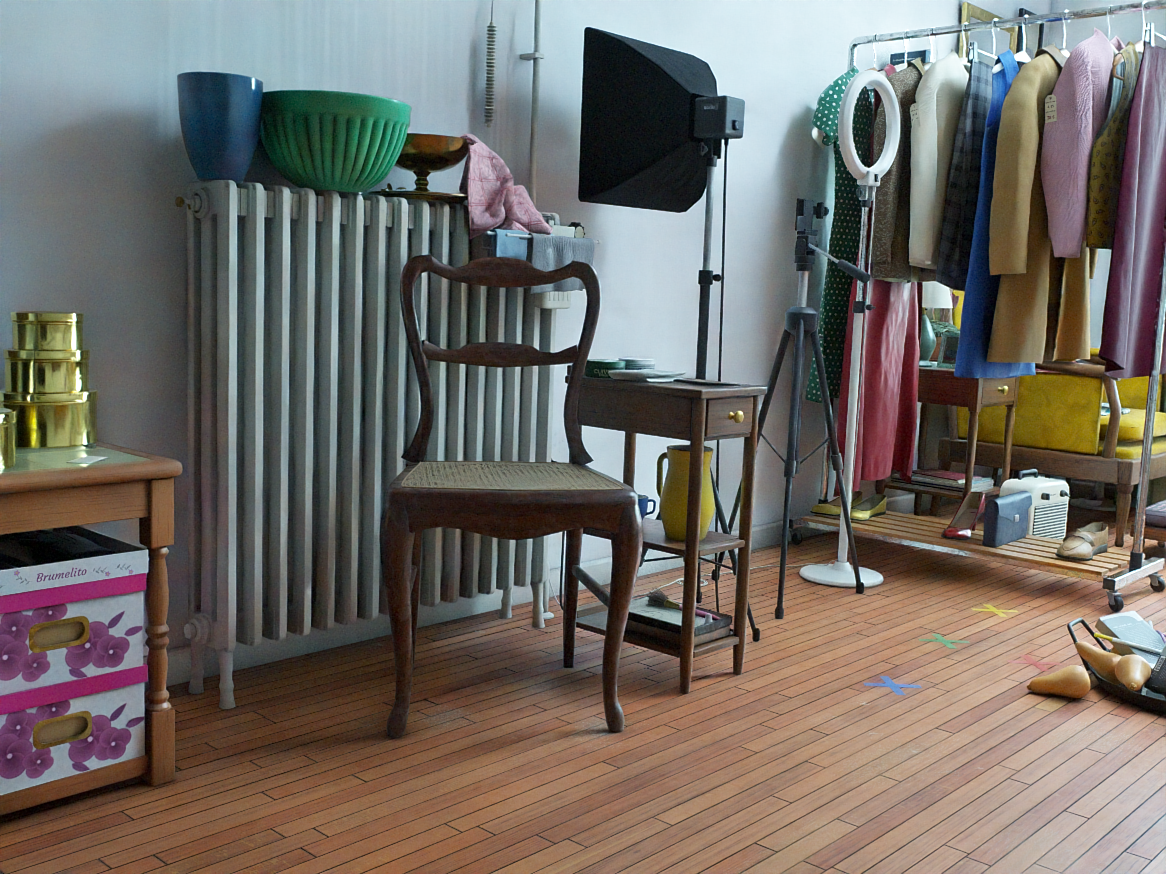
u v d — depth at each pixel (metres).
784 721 2.316
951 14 4.441
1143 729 2.348
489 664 2.591
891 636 2.925
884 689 2.527
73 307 2.168
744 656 2.718
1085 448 4.166
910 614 3.135
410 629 2.145
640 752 2.133
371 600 2.488
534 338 2.747
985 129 3.384
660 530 2.609
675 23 3.301
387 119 2.257
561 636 2.818
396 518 2.088
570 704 2.364
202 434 2.247
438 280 2.530
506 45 2.858
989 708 2.434
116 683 1.853
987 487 4.197
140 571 1.859
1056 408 4.220
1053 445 4.238
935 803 1.966
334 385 2.356
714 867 1.718
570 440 2.461
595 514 2.143
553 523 2.125
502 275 2.461
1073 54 3.201
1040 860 1.779
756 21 3.570
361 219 2.359
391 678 2.476
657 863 1.724
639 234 3.289
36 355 1.928
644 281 3.327
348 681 2.447
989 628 3.030
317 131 2.209
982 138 3.543
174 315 2.313
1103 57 3.227
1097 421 4.136
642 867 1.711
